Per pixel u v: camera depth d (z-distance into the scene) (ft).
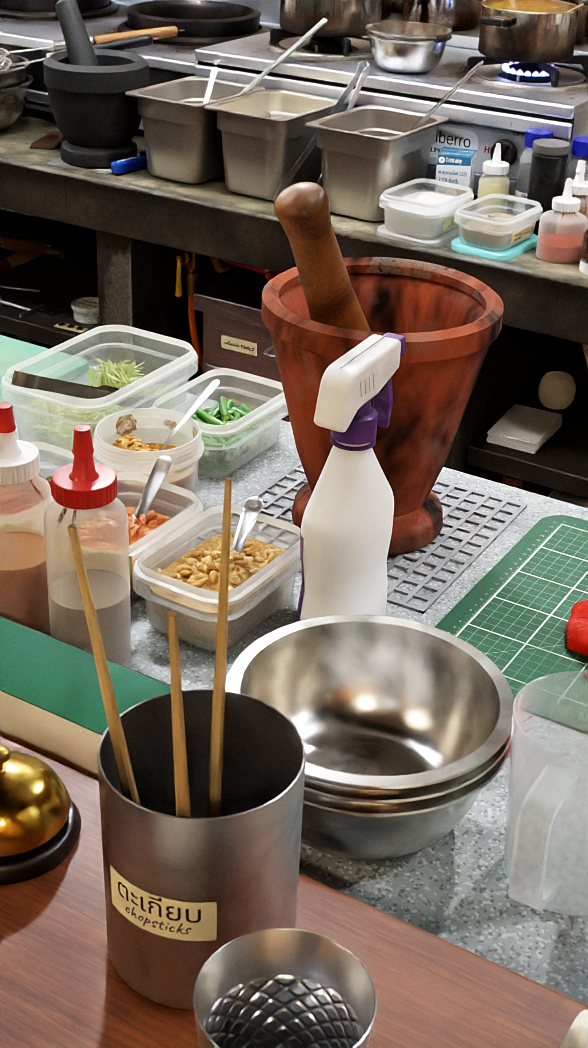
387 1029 2.213
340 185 8.093
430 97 8.365
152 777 2.361
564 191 7.476
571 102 8.015
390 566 3.835
